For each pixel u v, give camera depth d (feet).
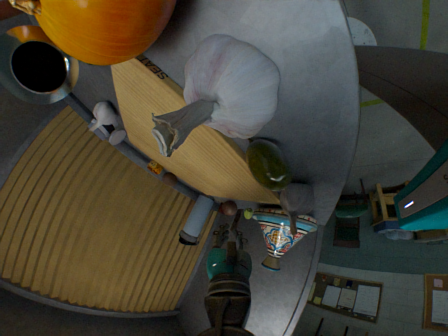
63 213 0.420
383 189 2.110
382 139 1.249
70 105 0.459
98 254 0.609
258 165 0.272
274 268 0.607
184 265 1.444
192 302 1.098
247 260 0.440
